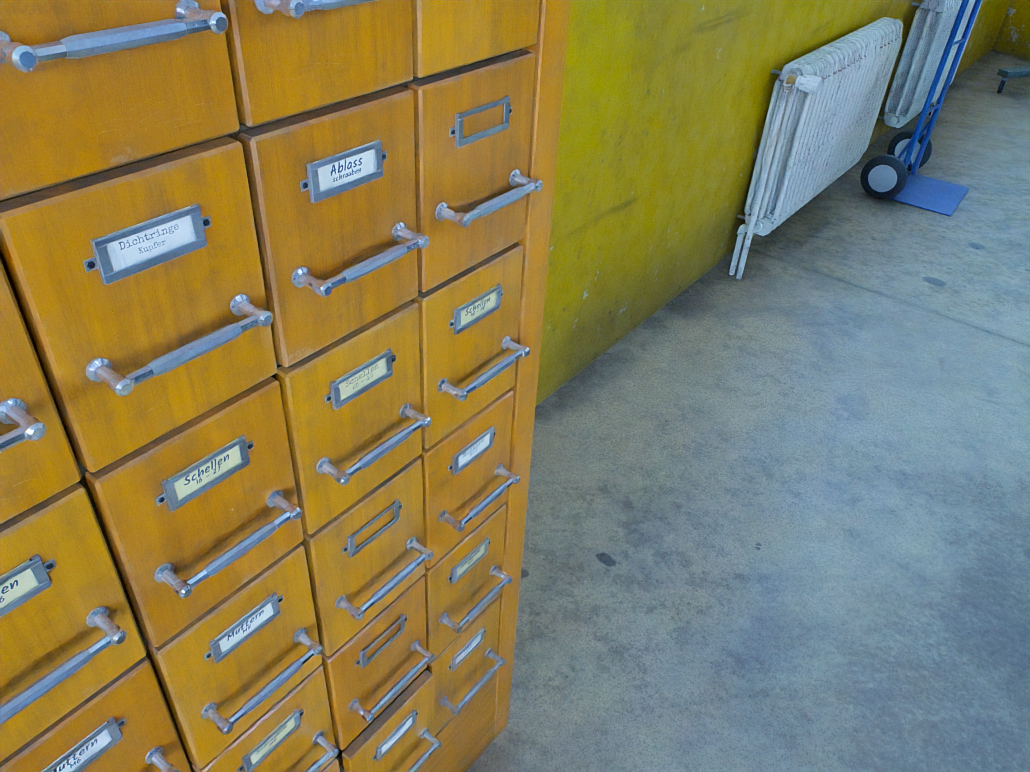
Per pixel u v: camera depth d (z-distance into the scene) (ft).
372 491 2.795
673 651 5.533
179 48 1.582
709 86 7.811
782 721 5.156
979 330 9.172
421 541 3.188
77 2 1.403
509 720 5.063
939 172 13.095
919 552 6.389
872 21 11.184
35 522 1.759
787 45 9.005
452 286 2.652
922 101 13.291
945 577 6.195
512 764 4.838
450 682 4.027
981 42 18.585
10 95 1.378
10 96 1.379
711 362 8.371
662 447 7.246
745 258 9.668
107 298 1.679
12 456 1.651
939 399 8.059
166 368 1.742
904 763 4.973
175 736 2.454
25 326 1.570
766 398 7.920
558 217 6.533
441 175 2.377
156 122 1.606
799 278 9.942
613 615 5.747
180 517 2.097
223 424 2.084
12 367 1.575
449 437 3.048
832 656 5.568
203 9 1.589
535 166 2.741
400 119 2.147
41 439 1.688
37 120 1.429
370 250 2.262
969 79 17.731
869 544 6.430
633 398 7.806
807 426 7.600
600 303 7.842
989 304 9.669
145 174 1.635
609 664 5.424
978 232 11.307
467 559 3.571
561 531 6.367
